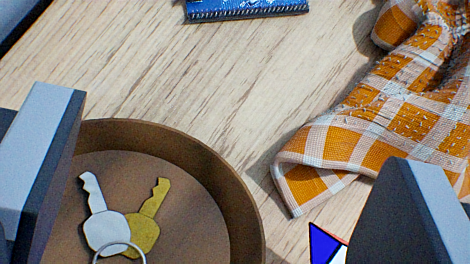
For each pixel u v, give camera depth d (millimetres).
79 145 455
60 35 482
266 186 479
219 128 483
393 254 111
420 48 485
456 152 469
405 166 118
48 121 104
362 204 485
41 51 478
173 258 453
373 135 472
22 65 474
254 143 484
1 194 87
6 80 470
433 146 469
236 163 479
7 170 91
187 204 462
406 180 114
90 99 475
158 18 494
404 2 489
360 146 475
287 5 504
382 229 118
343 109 483
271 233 472
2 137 106
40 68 475
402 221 111
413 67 487
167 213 459
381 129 470
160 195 459
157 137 457
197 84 488
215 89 489
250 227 451
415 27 495
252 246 449
